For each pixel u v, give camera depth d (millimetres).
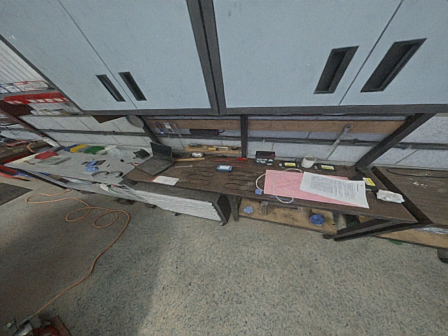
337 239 1183
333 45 314
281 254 1162
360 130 757
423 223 613
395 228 726
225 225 1424
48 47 469
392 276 994
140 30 371
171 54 403
